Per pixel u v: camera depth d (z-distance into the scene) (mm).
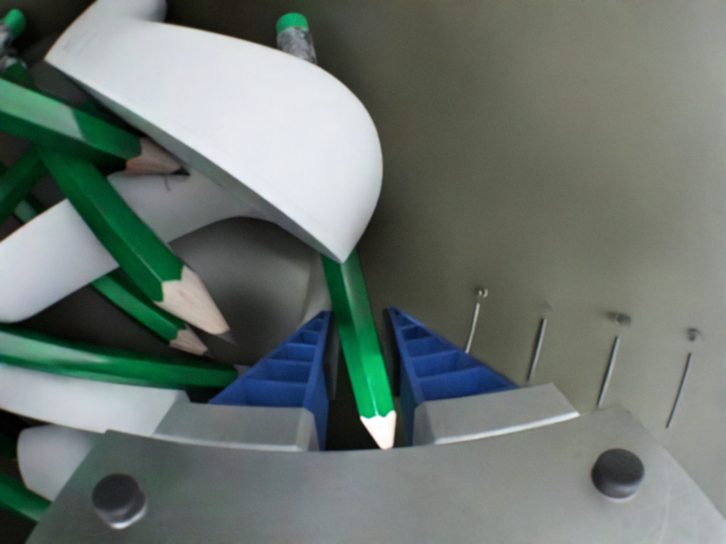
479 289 97
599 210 65
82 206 54
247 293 136
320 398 68
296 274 146
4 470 59
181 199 83
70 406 71
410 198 116
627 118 52
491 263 94
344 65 105
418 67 87
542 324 80
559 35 54
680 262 50
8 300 53
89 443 79
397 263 126
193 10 95
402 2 73
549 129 69
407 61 88
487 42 68
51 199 86
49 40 68
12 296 53
